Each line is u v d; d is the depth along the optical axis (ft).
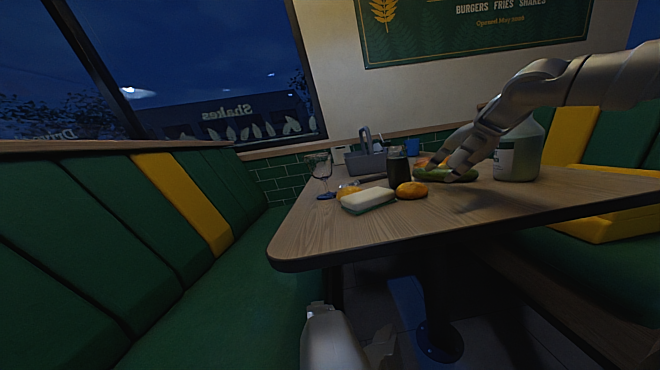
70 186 1.473
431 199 1.338
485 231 0.941
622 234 1.735
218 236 2.637
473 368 2.065
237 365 1.221
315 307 0.652
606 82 0.613
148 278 1.685
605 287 1.509
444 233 0.916
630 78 0.572
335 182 2.370
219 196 3.001
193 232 2.298
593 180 1.237
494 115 0.922
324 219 1.276
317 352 0.373
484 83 4.275
